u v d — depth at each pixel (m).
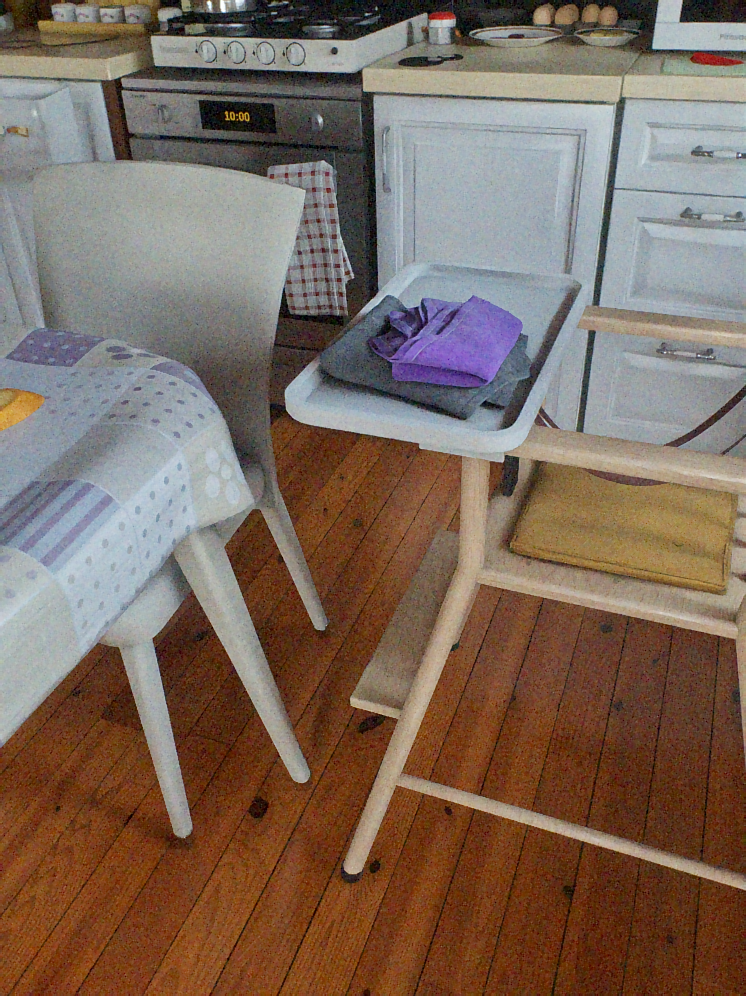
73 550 0.751
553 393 2.072
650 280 1.857
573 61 1.785
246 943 1.219
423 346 0.878
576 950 1.199
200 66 1.974
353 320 1.071
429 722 1.532
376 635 1.714
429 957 1.196
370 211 2.016
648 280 1.858
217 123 1.991
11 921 1.255
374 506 2.073
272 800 1.409
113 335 1.414
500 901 1.259
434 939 1.216
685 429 2.016
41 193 1.391
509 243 1.905
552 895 1.264
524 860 1.311
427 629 1.267
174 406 0.924
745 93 1.594
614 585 0.969
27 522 0.752
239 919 1.248
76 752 1.500
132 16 2.297
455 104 1.787
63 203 1.382
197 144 2.034
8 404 0.909
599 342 1.971
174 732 1.530
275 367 2.305
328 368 0.962
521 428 0.847
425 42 2.061
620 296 1.897
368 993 1.160
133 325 1.397
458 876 1.293
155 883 1.297
